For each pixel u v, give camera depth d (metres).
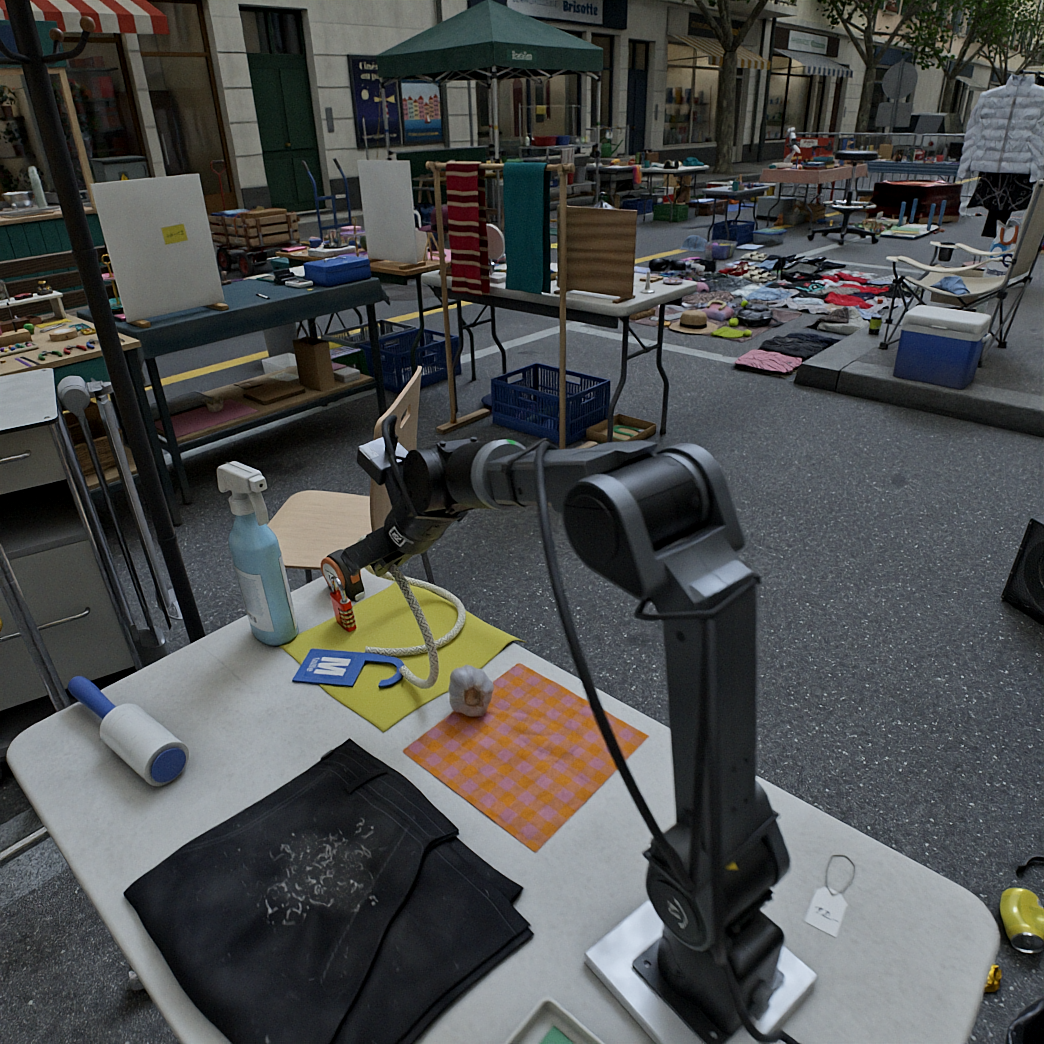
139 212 2.571
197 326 2.767
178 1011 0.574
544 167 2.683
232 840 0.698
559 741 0.823
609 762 0.795
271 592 0.947
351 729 0.851
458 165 2.963
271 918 0.608
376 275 3.806
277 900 0.620
